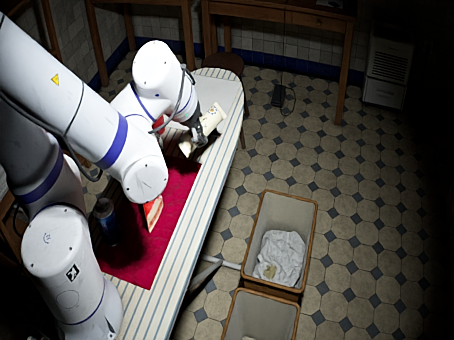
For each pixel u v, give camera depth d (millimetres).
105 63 3289
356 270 2005
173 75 822
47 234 747
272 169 2507
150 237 1095
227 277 2029
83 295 778
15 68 521
